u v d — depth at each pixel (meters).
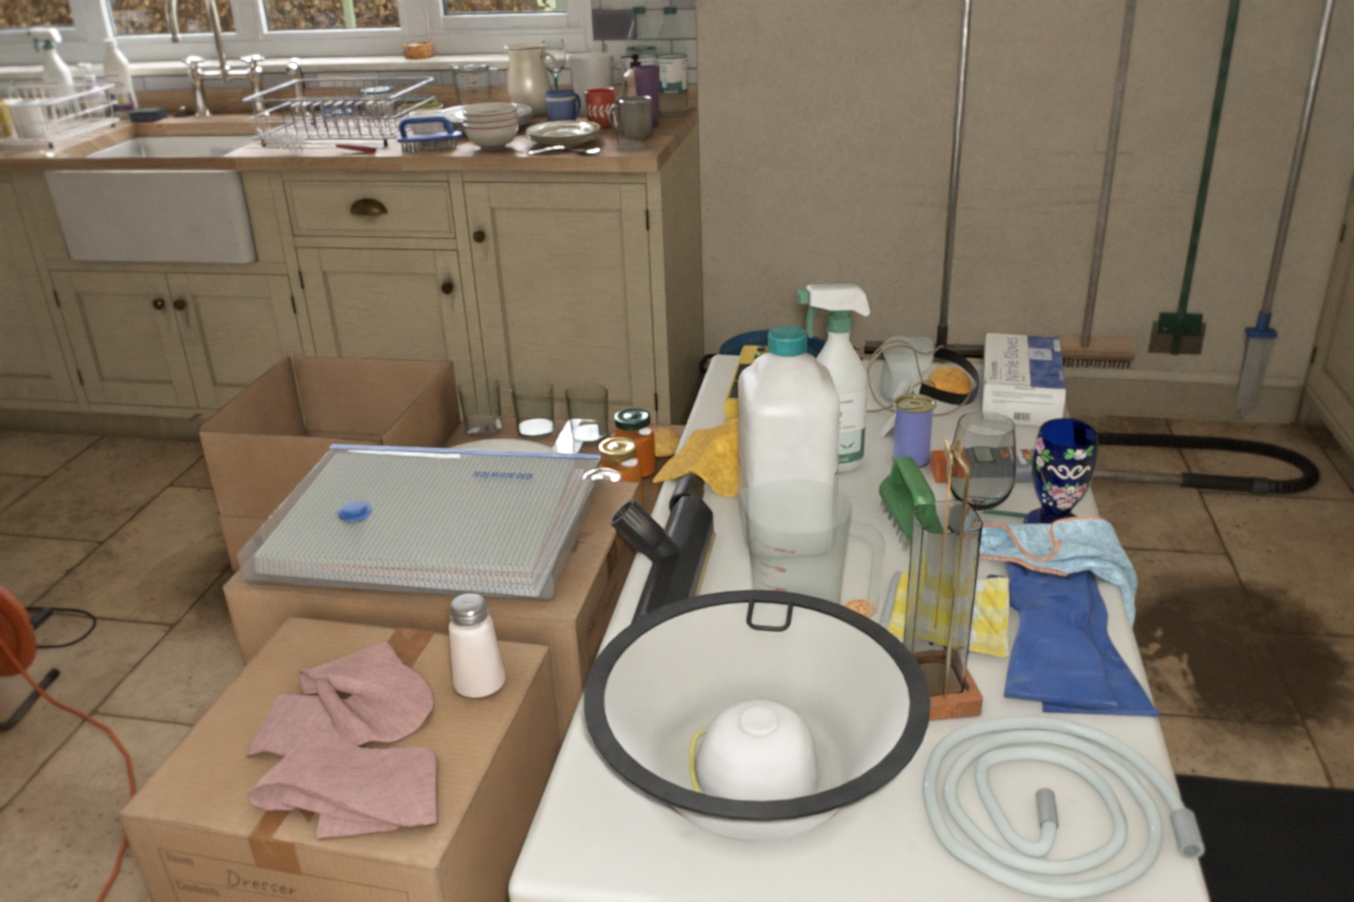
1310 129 2.908
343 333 3.066
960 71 2.932
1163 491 2.954
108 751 2.188
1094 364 3.236
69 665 2.439
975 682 1.139
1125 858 0.955
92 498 3.118
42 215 3.054
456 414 2.084
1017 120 3.036
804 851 0.978
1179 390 3.292
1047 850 0.956
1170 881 0.931
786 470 1.334
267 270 3.008
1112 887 0.919
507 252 2.866
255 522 1.897
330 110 2.990
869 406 1.777
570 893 0.948
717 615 1.140
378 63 3.268
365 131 2.930
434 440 1.986
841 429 1.549
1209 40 2.855
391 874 1.001
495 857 1.133
